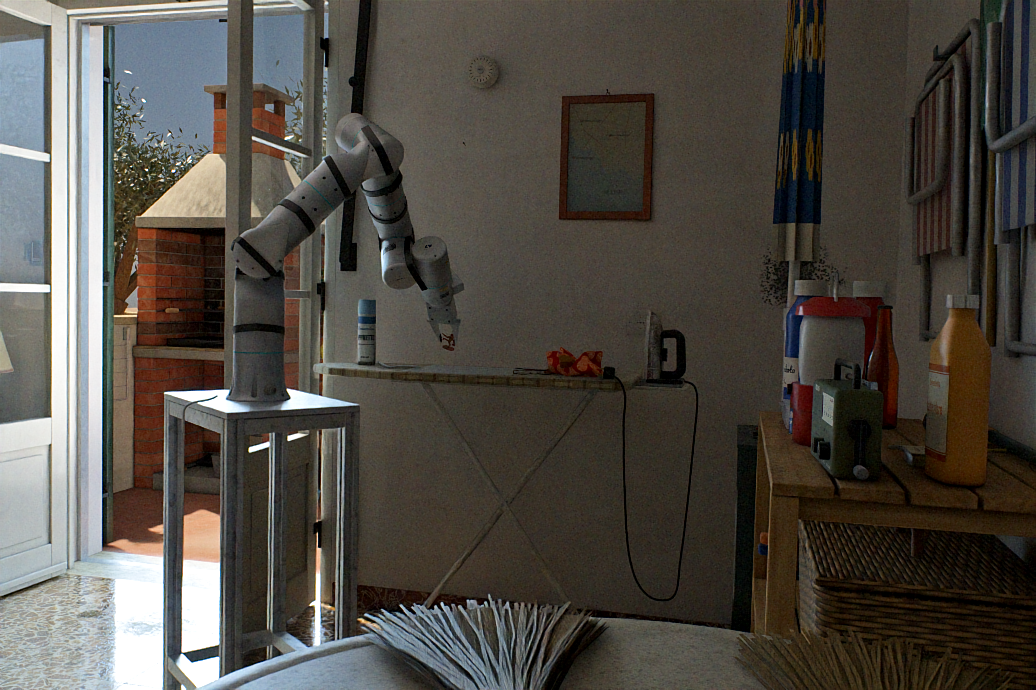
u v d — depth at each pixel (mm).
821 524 1427
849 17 2708
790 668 889
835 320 1382
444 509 3082
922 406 2265
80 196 3560
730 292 2824
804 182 2011
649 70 2856
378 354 3117
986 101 1449
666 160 2855
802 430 1410
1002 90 1460
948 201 1848
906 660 923
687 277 2854
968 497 1055
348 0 3091
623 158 2877
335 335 3153
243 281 2231
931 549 1293
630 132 2868
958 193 1765
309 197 2167
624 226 2895
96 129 3655
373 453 3137
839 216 2738
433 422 3079
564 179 2919
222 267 5365
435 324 2743
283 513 2537
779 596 1112
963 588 1115
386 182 2364
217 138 5102
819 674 865
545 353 2975
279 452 2520
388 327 3104
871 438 1124
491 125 2987
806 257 2019
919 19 2497
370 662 924
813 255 2038
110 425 3827
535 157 2956
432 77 3030
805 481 1118
